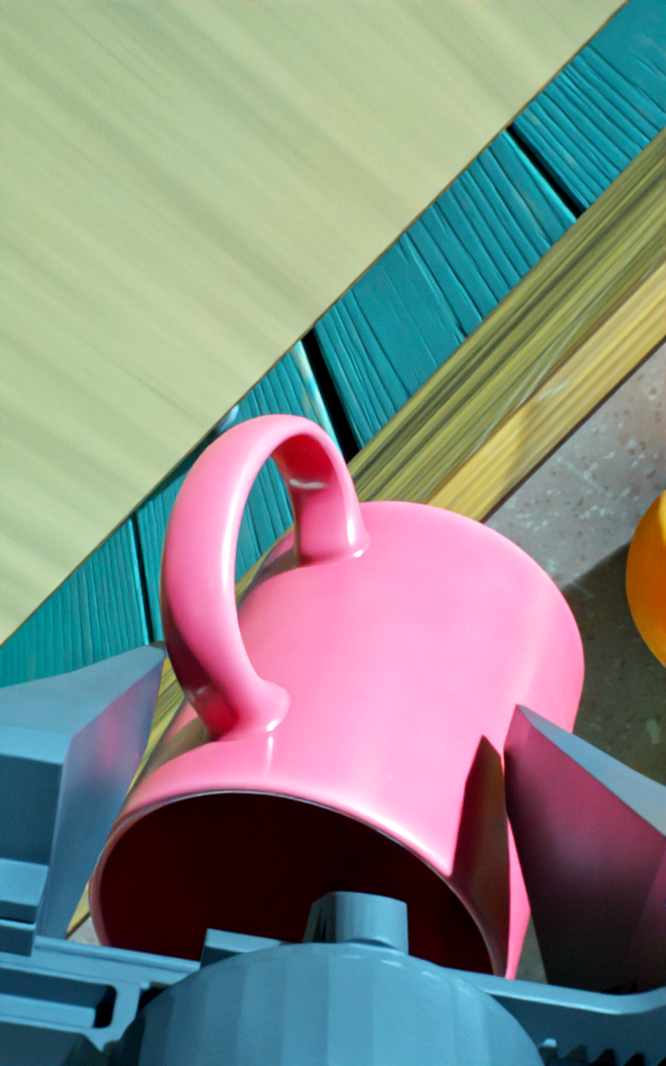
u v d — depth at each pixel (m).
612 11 0.327
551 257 0.392
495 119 0.337
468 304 0.463
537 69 0.332
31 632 0.604
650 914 0.207
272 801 0.352
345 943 0.178
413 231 0.515
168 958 0.204
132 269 0.342
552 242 0.443
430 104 0.332
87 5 0.307
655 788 0.233
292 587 0.313
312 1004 0.169
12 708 0.208
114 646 0.539
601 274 0.371
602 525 0.398
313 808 0.358
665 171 0.371
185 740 0.279
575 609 0.413
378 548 0.317
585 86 0.472
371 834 0.356
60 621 0.587
